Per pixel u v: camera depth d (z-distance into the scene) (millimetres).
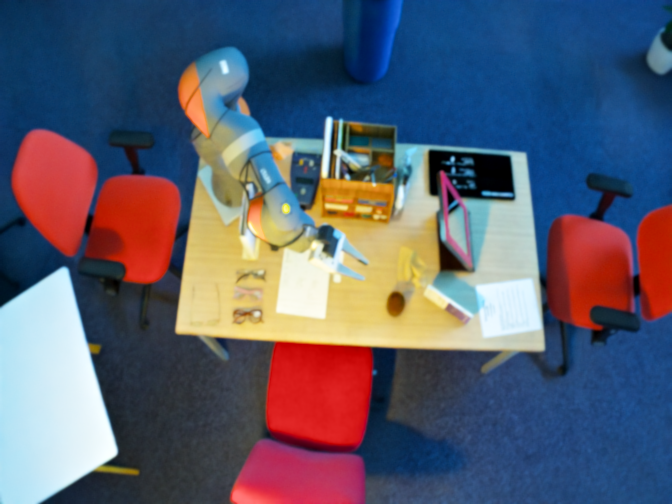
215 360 2606
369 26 2725
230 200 2073
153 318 2679
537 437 2470
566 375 2575
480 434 2480
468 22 3388
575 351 2618
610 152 3046
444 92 3179
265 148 1354
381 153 1902
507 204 2103
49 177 1971
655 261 1993
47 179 1959
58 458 1711
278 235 1341
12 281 2680
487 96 3174
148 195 2363
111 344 2627
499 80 3219
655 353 2607
